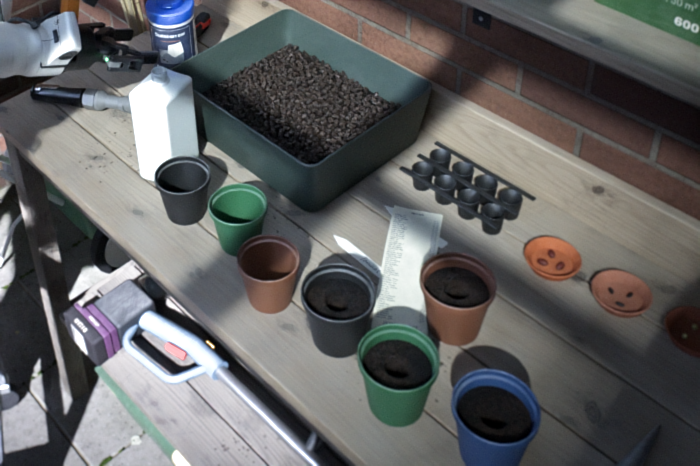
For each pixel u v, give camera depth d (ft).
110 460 6.775
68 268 8.380
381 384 3.729
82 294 6.940
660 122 4.206
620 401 3.849
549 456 3.670
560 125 4.668
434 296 4.081
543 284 4.388
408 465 3.679
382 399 3.722
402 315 4.290
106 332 6.233
